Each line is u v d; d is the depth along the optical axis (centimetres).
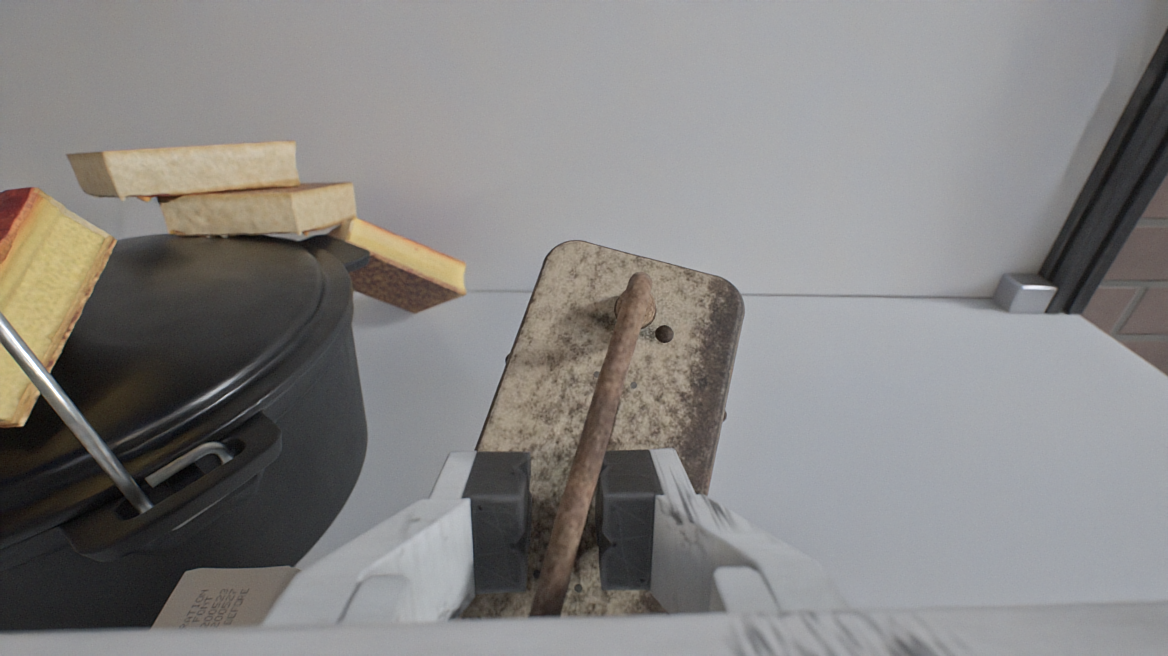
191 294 23.2
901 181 41.1
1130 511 27.1
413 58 38.5
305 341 23.0
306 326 23.7
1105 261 40.6
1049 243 43.1
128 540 15.4
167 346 20.2
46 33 39.3
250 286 24.5
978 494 28.3
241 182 31.4
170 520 16.1
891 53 36.2
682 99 38.9
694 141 40.5
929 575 24.4
